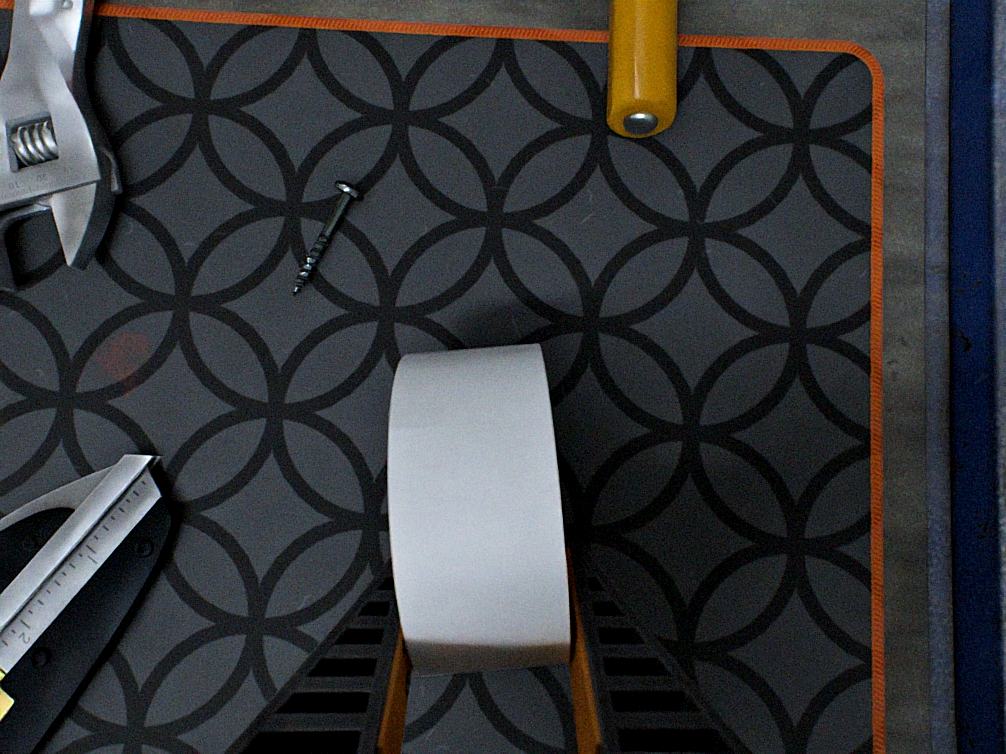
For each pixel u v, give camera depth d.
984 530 0.197
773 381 0.212
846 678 0.203
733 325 0.214
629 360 0.213
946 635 0.209
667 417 0.211
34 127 0.210
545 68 0.222
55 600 0.200
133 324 0.215
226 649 0.205
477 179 0.219
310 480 0.210
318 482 0.210
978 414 0.202
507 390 0.141
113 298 0.216
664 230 0.217
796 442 0.210
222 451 0.211
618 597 0.145
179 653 0.205
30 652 0.196
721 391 0.212
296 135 0.221
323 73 0.223
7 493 0.210
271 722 0.114
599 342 0.213
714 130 0.220
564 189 0.218
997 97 0.203
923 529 0.210
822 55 0.222
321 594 0.206
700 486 0.209
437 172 0.219
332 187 0.219
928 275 0.220
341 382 0.213
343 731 0.113
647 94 0.195
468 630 0.133
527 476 0.130
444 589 0.129
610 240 0.217
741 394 0.211
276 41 0.224
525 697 0.203
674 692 0.123
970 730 0.199
